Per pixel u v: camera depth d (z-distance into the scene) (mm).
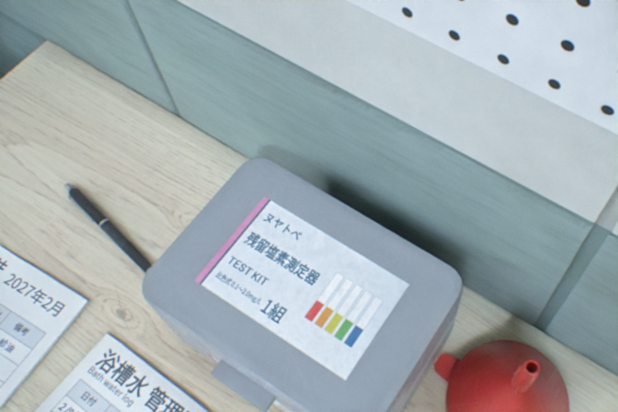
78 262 599
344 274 491
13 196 630
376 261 496
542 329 587
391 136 467
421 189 503
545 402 502
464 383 524
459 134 417
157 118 675
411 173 492
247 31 467
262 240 503
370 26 383
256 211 514
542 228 448
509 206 450
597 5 254
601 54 271
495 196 450
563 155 375
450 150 445
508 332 576
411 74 397
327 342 466
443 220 522
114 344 560
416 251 501
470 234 515
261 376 456
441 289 487
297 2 406
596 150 356
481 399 505
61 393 540
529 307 557
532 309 557
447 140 430
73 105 681
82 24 634
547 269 488
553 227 439
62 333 566
